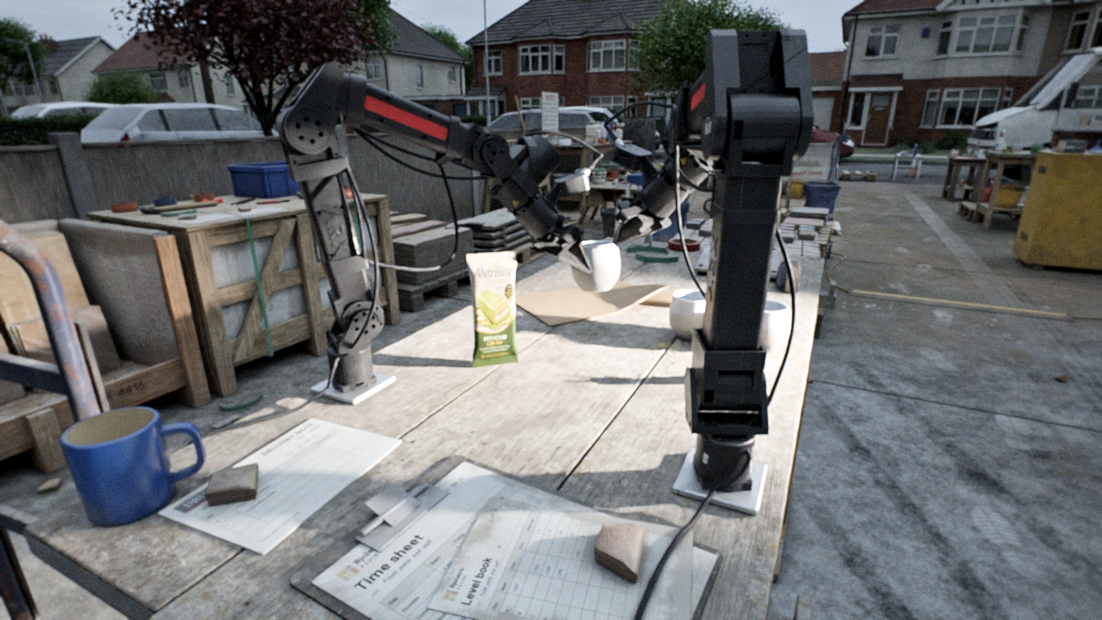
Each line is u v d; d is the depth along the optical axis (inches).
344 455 26.51
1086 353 114.55
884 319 134.44
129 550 20.79
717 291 21.60
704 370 22.45
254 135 459.70
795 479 74.95
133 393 85.77
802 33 19.80
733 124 19.25
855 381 102.78
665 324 43.54
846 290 155.91
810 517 67.78
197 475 25.19
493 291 34.39
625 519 22.02
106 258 93.78
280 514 22.54
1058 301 147.15
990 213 235.63
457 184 234.79
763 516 22.46
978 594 56.66
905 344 119.51
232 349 98.90
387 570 19.62
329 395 31.98
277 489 24.08
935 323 131.68
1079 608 54.96
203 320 93.46
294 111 26.50
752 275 21.21
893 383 101.94
